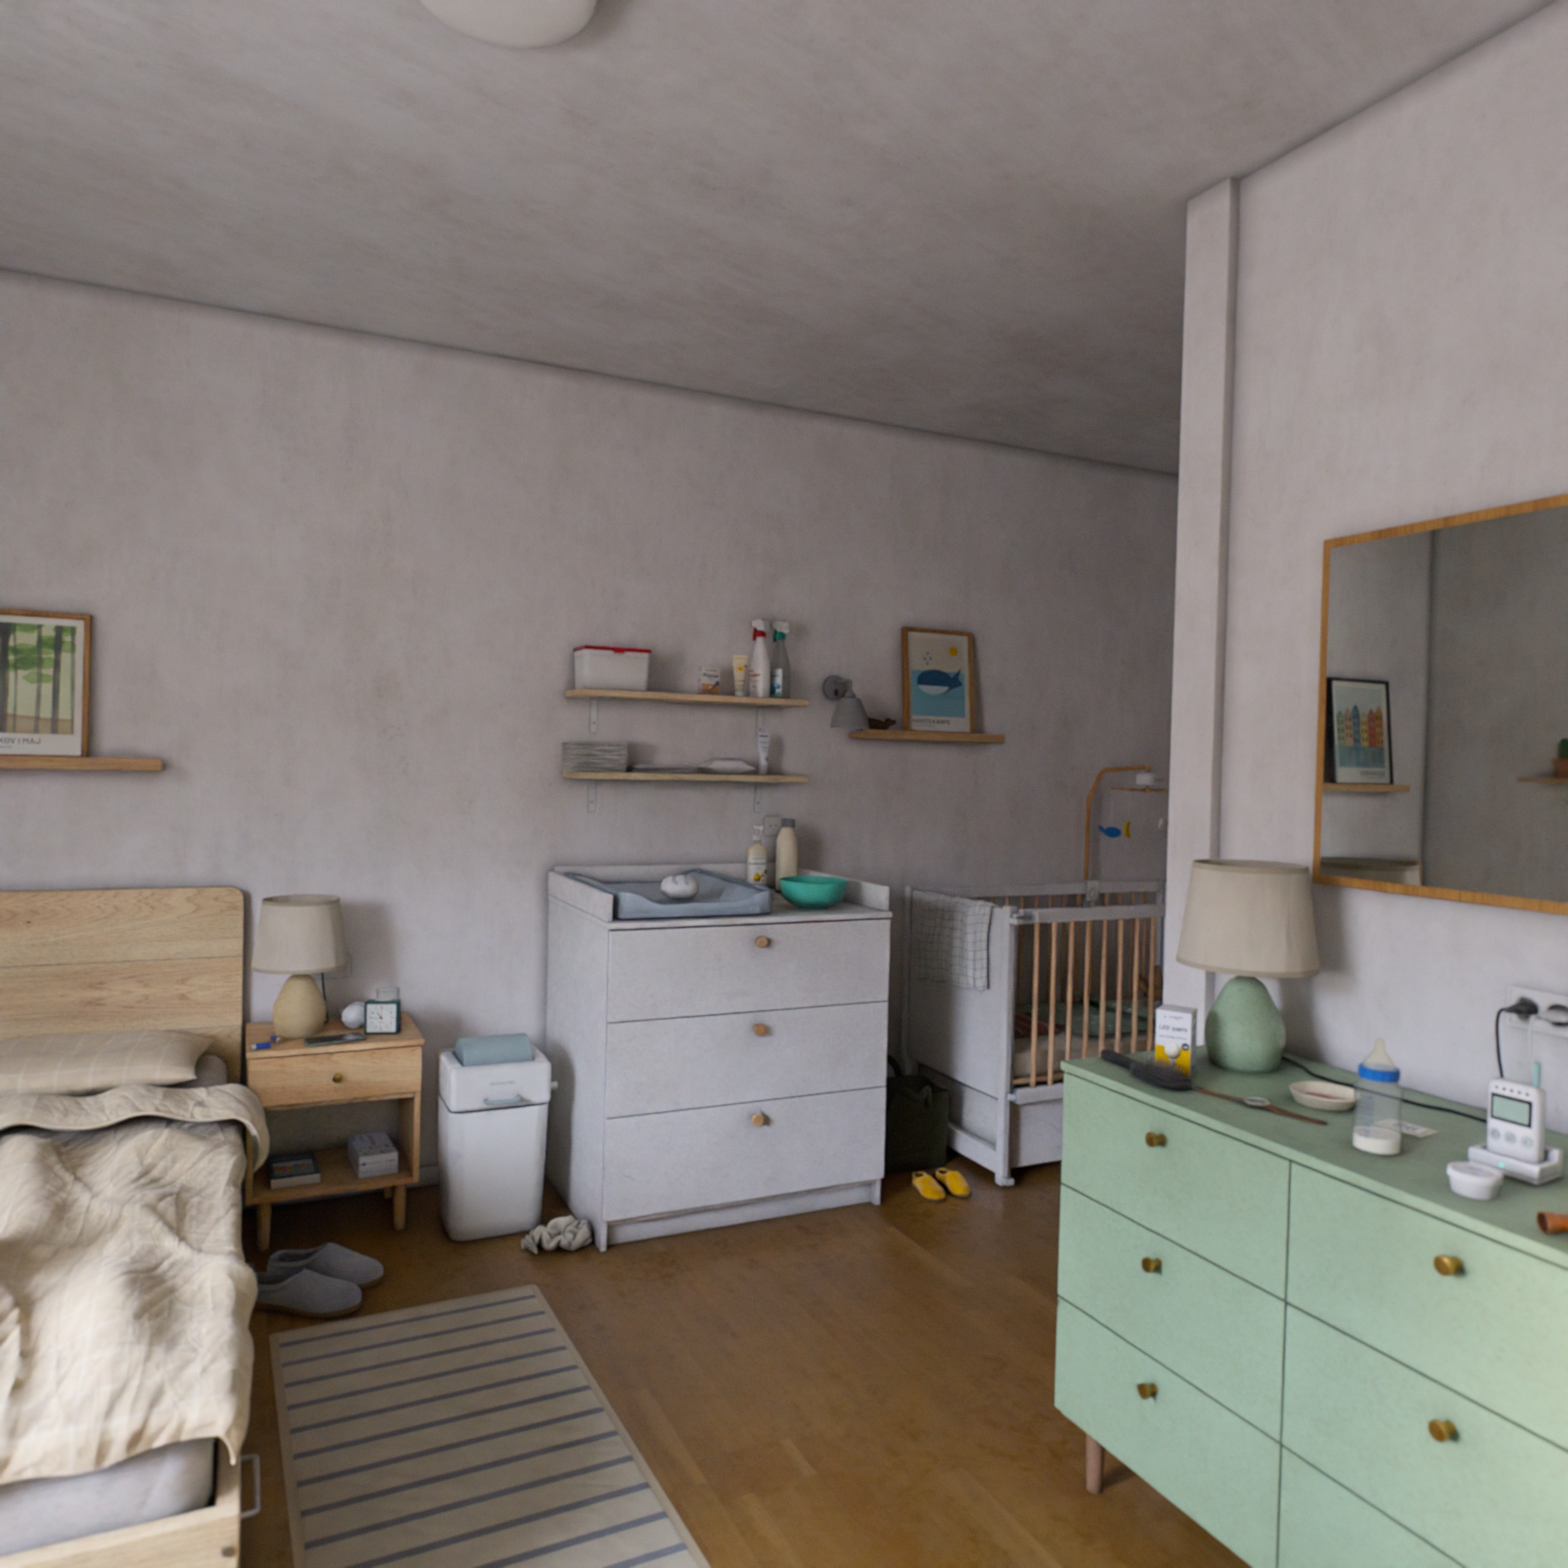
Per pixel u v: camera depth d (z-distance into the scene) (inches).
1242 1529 68.28
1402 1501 59.01
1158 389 146.55
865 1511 80.57
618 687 141.91
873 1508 80.92
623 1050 121.39
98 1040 114.73
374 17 76.19
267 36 78.51
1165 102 83.59
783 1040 129.63
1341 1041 84.48
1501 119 74.74
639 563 149.23
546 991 145.35
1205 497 95.73
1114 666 184.46
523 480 142.40
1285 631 89.59
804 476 159.34
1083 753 182.16
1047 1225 131.75
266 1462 84.39
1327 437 86.39
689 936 124.32
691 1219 127.42
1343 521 85.02
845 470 162.13
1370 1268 60.87
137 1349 59.27
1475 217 76.22
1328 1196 63.28
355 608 134.25
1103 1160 79.70
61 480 121.19
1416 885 78.37
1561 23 71.40
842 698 156.75
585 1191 127.32
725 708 155.06
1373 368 82.95
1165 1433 74.02
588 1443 87.37
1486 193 75.57
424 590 137.58
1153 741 188.48
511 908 143.14
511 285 119.17
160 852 126.12
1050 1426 91.55
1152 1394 75.12
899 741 167.19
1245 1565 76.06
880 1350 102.74
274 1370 96.77
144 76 83.57
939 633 168.56
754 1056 128.10
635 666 142.70
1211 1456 70.52
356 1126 135.06
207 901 126.73
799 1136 130.84
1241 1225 68.70
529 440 142.59
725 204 100.62
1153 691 188.20
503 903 142.69
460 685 139.71
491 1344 101.66
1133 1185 77.00
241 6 75.40
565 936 136.81
